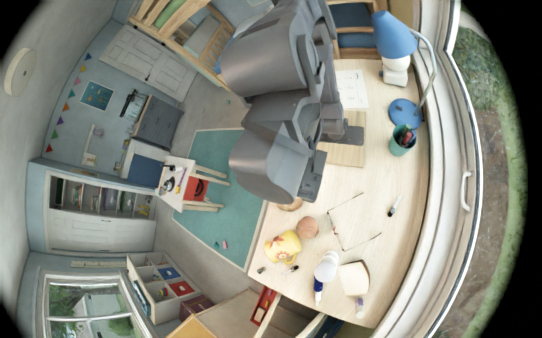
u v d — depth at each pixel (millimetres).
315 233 449
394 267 317
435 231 224
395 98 386
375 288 332
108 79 1729
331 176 500
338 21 814
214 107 2229
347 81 505
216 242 1671
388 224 363
